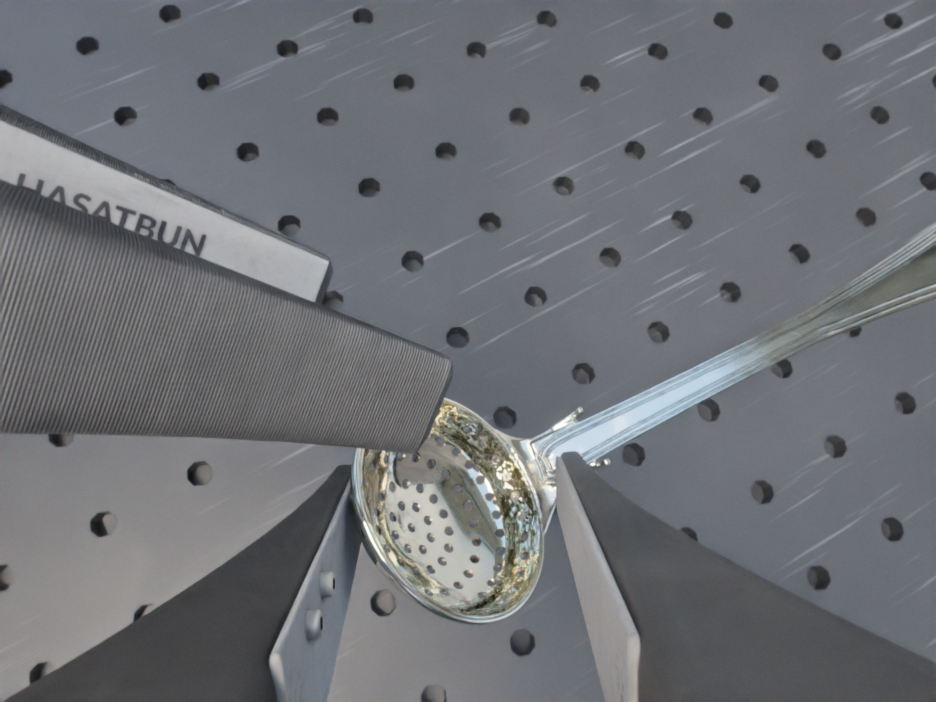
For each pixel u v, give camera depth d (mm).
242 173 450
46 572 386
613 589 98
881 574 421
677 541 108
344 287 437
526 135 472
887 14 519
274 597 99
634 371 439
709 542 417
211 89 476
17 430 74
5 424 73
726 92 492
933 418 447
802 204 476
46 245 69
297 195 449
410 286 441
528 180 464
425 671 389
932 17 520
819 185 480
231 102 461
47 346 72
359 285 438
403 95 472
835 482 432
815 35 509
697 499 423
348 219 448
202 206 140
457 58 482
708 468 428
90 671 84
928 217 481
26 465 398
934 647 413
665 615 88
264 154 454
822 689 73
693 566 100
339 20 482
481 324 438
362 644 389
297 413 92
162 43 467
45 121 448
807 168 483
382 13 486
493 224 468
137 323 77
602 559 106
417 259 456
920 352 457
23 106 449
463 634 395
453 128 469
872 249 472
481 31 489
